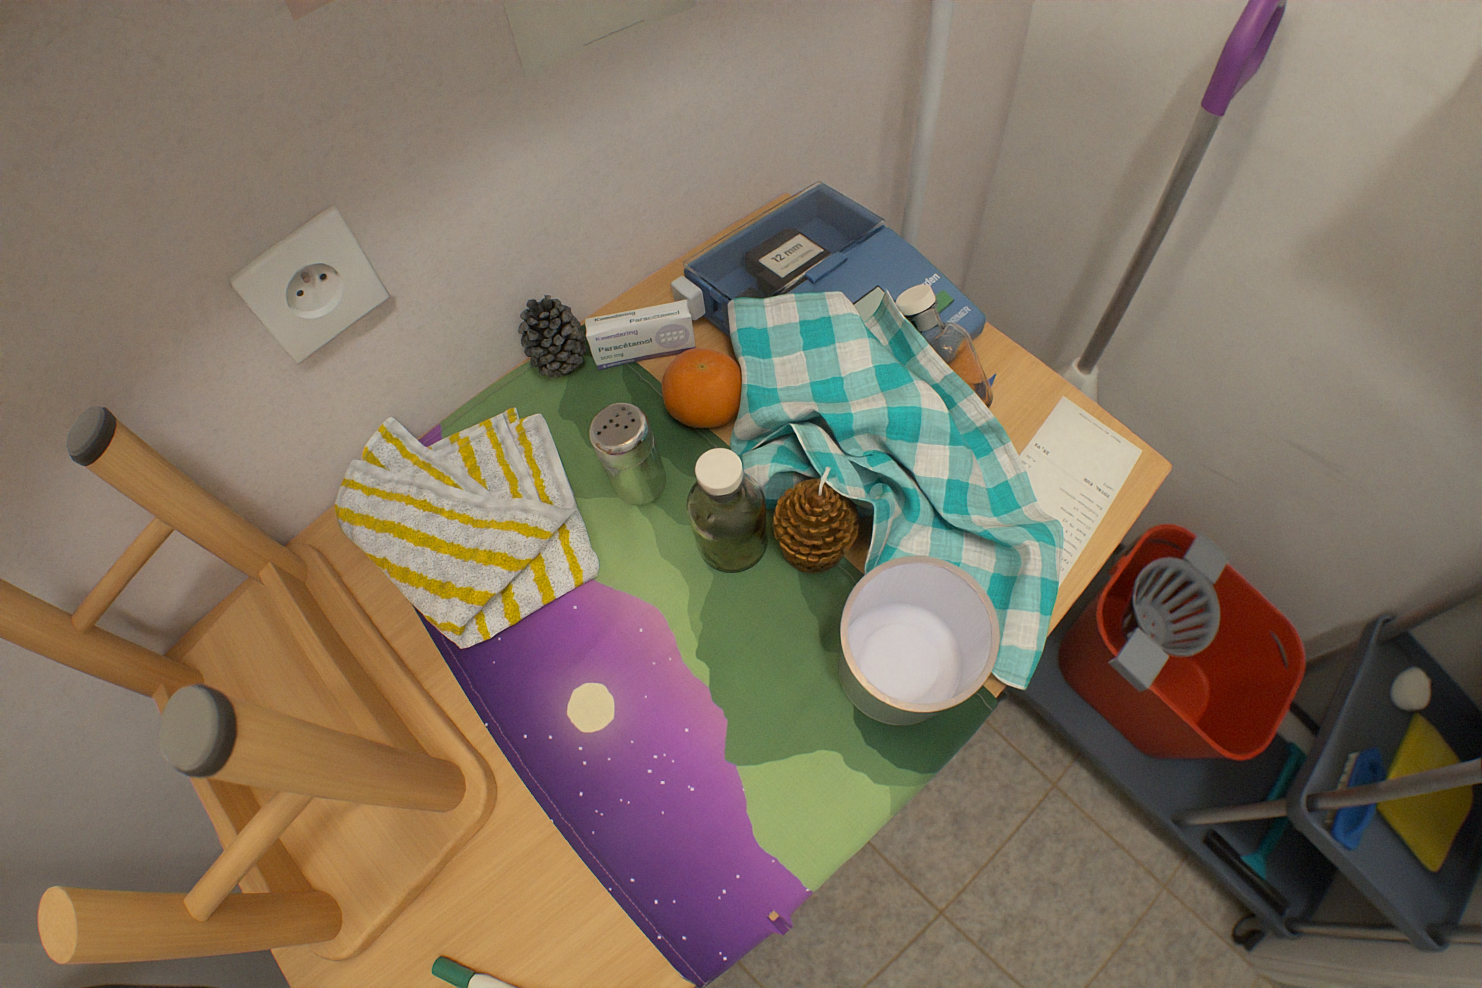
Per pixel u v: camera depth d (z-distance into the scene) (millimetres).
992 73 762
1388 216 513
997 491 467
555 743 391
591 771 382
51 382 253
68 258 229
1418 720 652
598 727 396
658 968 320
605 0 375
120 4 177
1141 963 934
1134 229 828
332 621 416
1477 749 624
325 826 342
